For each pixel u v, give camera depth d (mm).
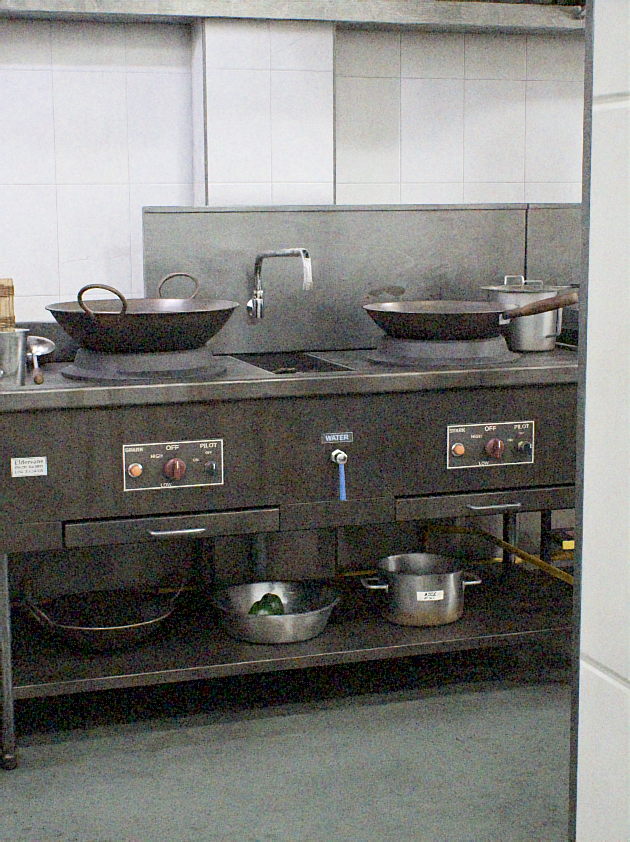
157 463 3157
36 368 3285
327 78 3907
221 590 3631
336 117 4085
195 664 3313
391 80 4120
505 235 4087
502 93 4231
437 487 3376
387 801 3007
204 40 3788
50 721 3485
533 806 2977
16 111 3813
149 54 3898
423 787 3077
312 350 3961
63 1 3611
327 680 3768
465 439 3379
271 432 3230
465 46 4174
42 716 3519
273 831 2868
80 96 3858
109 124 3892
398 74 4124
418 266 4019
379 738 3359
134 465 3139
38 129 3837
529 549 4478
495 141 4246
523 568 4152
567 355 3719
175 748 3307
